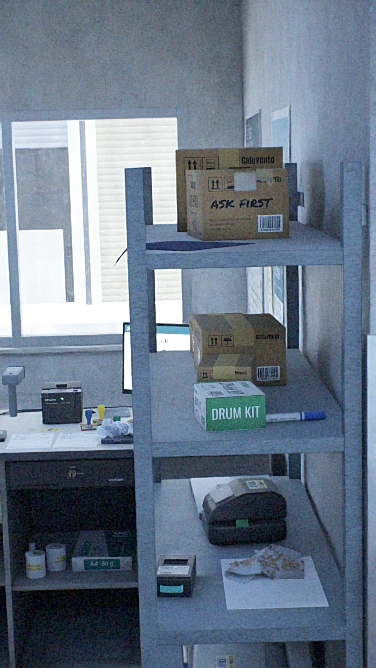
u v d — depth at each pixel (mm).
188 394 2634
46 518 4470
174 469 3807
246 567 2544
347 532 2217
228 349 2686
